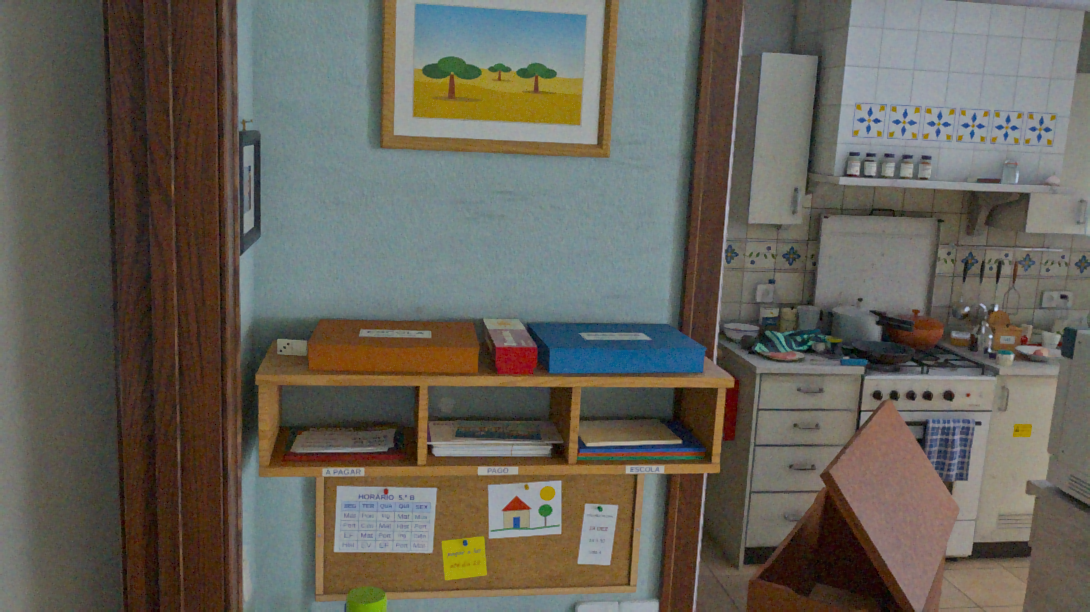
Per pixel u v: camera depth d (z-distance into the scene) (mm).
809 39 4154
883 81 3861
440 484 1706
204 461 1293
